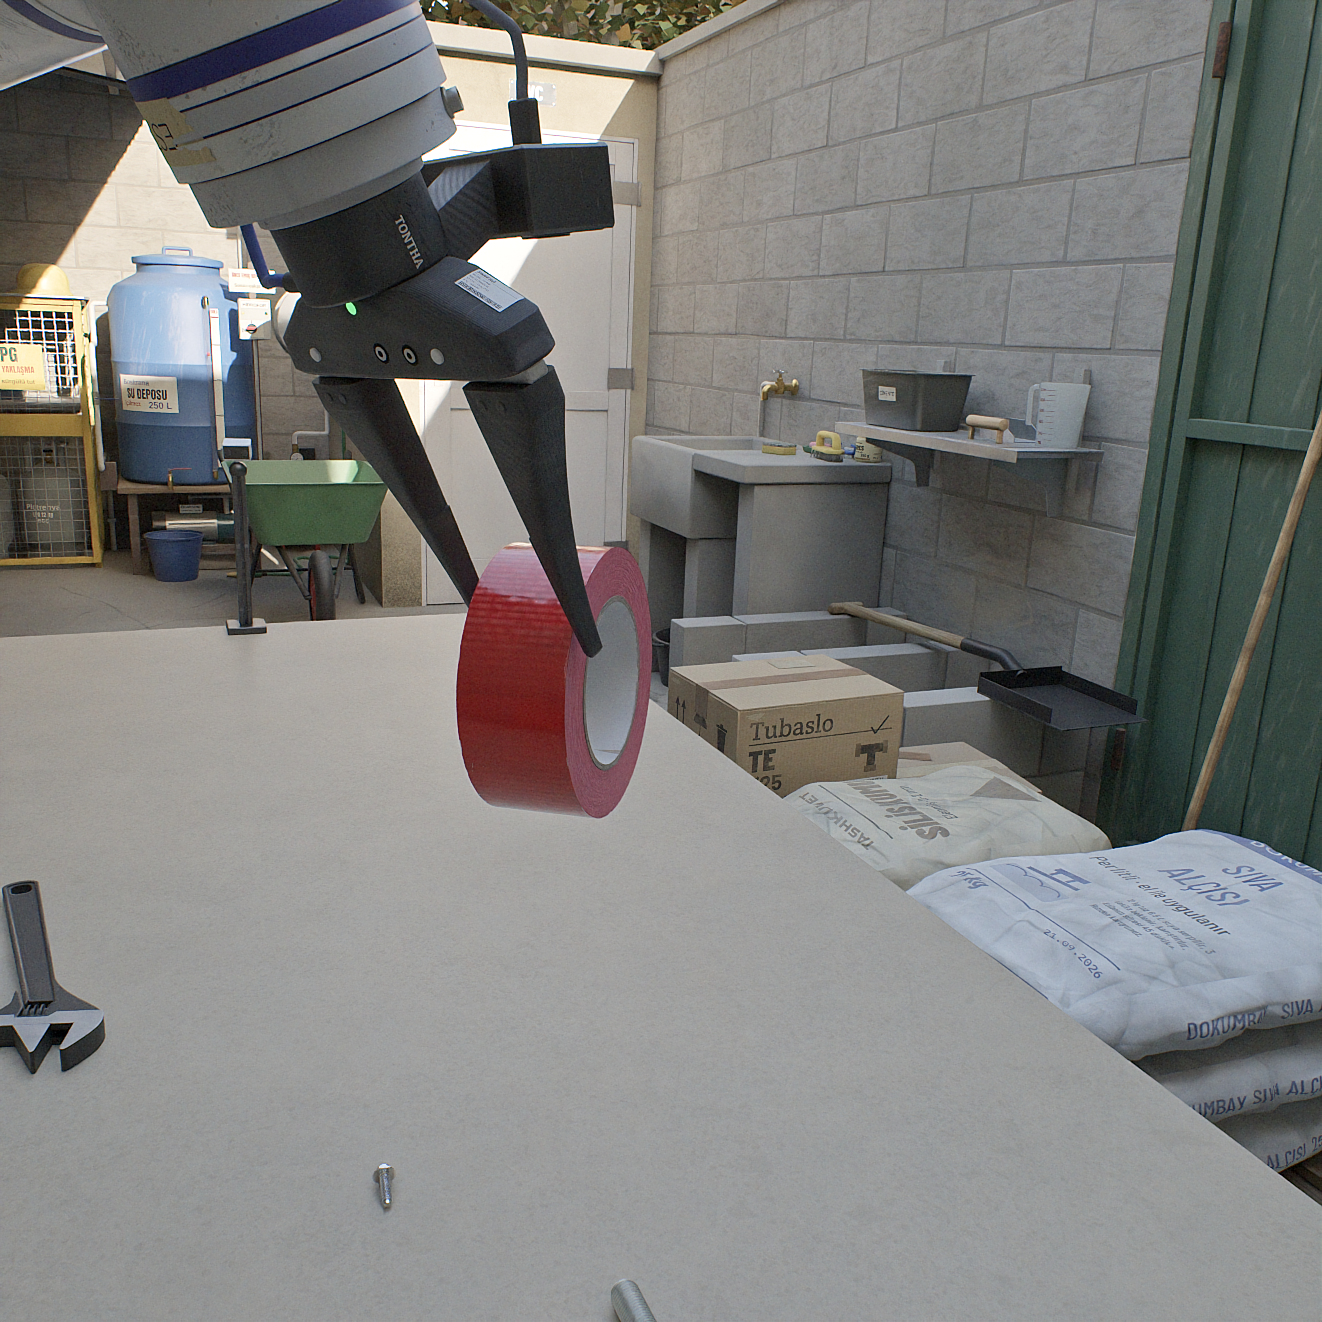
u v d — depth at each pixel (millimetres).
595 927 1036
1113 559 2804
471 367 416
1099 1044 892
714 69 4574
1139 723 2765
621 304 5269
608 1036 877
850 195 3750
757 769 2111
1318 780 2375
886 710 2201
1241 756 2546
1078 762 2913
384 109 381
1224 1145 784
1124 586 2778
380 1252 665
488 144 4889
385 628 2019
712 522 3852
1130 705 2673
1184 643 2670
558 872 1138
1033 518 3056
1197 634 2635
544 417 426
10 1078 802
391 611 5163
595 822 1258
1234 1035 1413
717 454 3678
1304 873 1686
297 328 476
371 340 445
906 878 1784
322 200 387
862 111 3657
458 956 980
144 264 5515
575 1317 626
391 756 1425
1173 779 2725
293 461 5168
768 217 4251
